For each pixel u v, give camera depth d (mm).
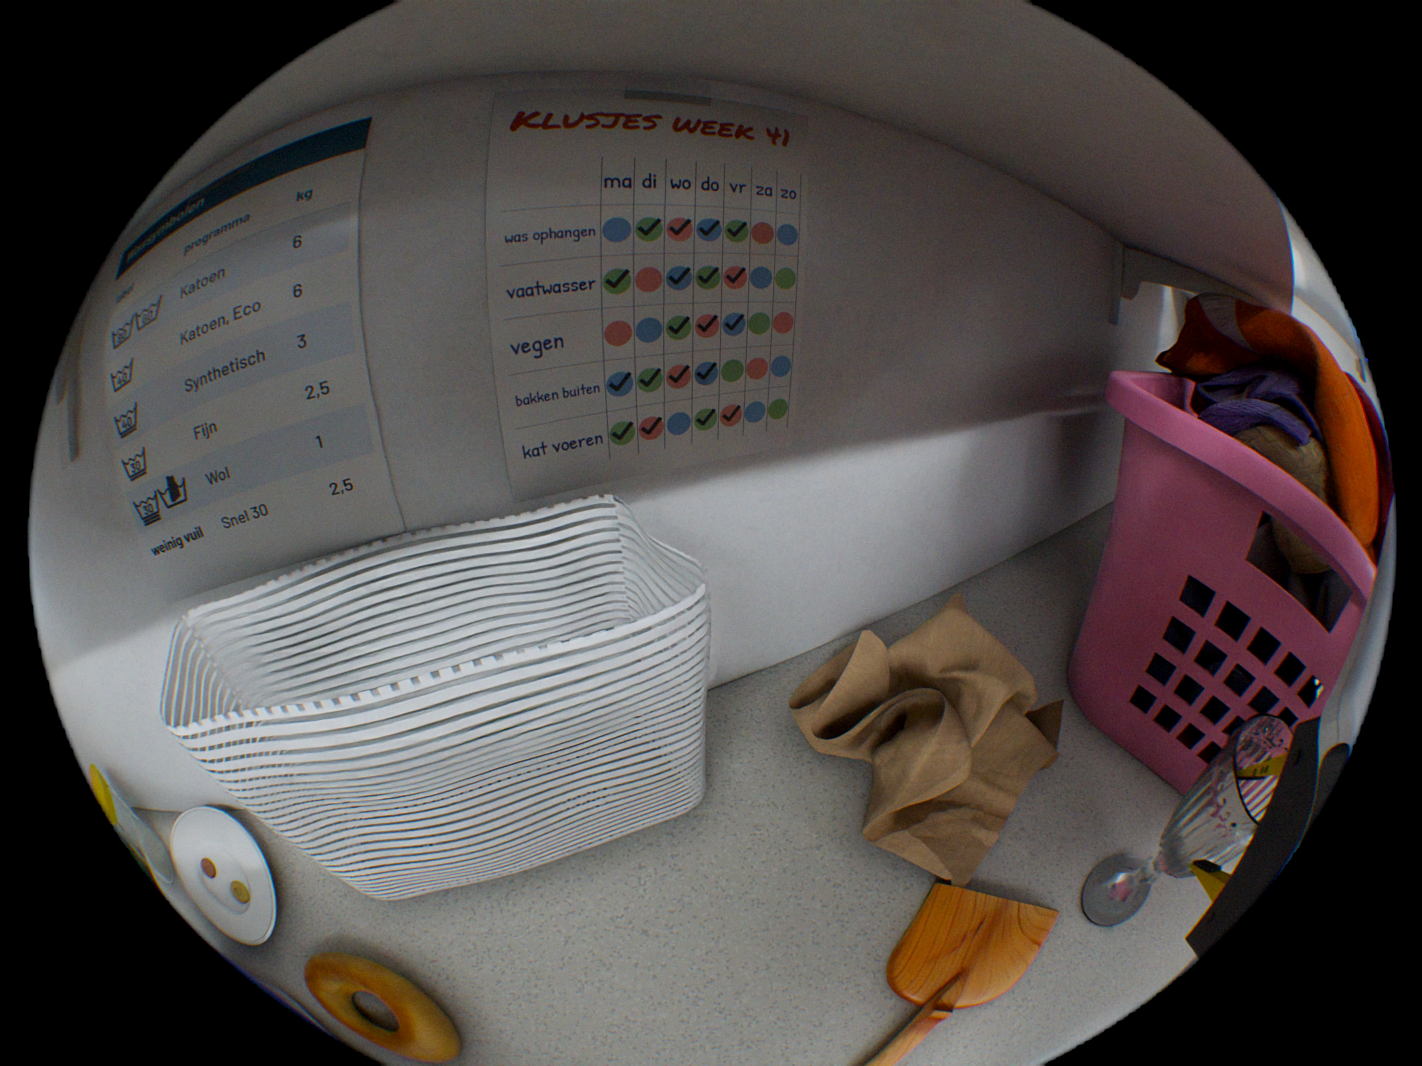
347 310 155
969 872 231
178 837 142
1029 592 489
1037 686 375
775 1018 158
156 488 132
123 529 123
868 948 199
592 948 201
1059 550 560
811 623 409
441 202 150
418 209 147
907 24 64
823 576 384
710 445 275
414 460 205
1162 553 243
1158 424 209
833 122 198
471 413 208
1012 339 358
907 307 291
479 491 228
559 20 70
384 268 155
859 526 375
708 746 340
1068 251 342
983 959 168
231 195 86
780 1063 123
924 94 134
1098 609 321
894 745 267
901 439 349
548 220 176
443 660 262
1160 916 143
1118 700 300
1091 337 427
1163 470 228
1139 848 214
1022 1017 113
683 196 195
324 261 137
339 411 174
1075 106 85
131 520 125
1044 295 353
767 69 132
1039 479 497
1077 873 215
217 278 109
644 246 201
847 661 383
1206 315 260
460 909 210
